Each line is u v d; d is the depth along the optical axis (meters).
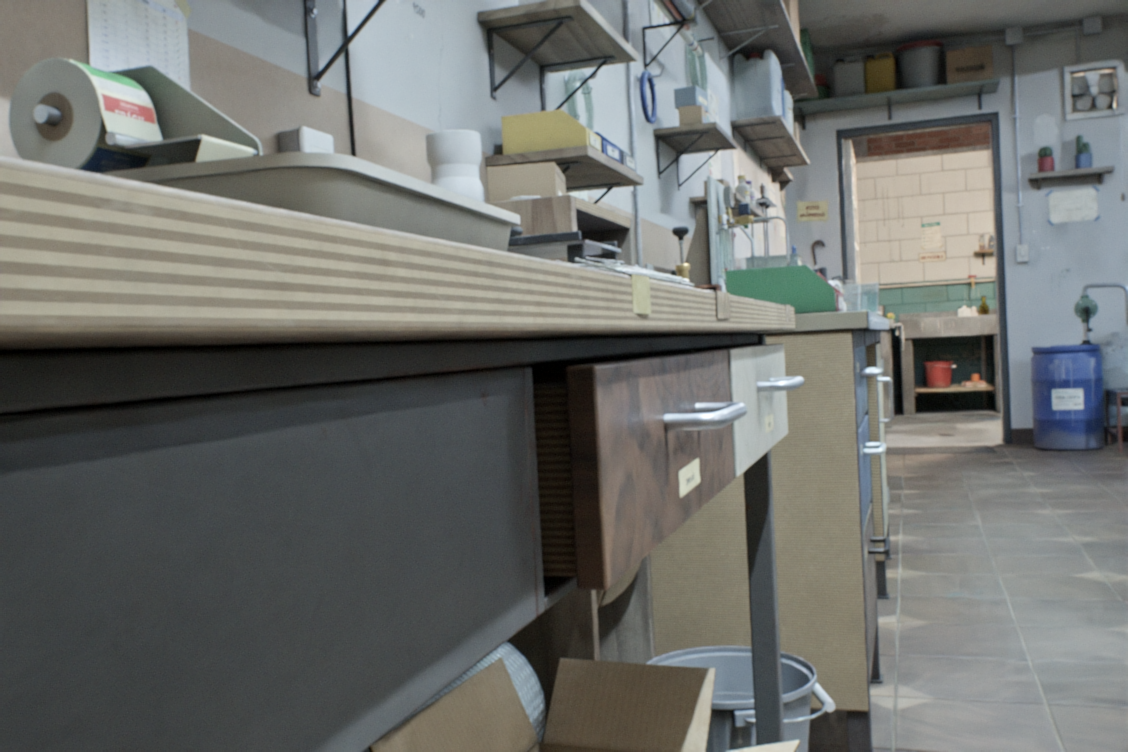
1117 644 2.447
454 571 0.413
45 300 0.172
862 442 1.957
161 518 0.254
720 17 4.365
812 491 1.807
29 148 0.830
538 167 1.667
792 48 4.896
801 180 6.942
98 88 0.810
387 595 0.361
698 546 1.874
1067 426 6.108
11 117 0.835
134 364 0.248
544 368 0.924
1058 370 6.116
